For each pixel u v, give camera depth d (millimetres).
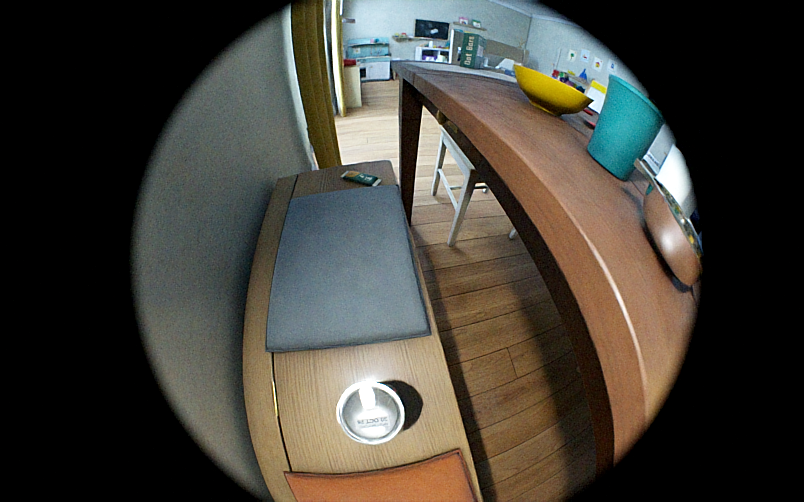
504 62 2887
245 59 244
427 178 1299
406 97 510
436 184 1128
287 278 343
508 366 716
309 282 347
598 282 75
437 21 2262
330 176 563
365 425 179
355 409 188
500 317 828
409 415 270
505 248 1030
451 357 733
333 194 473
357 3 1625
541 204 107
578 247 86
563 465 440
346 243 393
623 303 62
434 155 1476
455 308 842
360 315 321
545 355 738
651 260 78
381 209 448
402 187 820
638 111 68
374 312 327
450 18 2202
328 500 147
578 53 1631
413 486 181
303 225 413
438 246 1006
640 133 81
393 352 324
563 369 699
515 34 2437
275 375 278
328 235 401
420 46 2678
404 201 889
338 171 577
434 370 312
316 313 316
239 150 357
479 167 291
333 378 291
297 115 775
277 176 603
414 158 712
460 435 253
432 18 2196
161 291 136
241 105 318
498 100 201
